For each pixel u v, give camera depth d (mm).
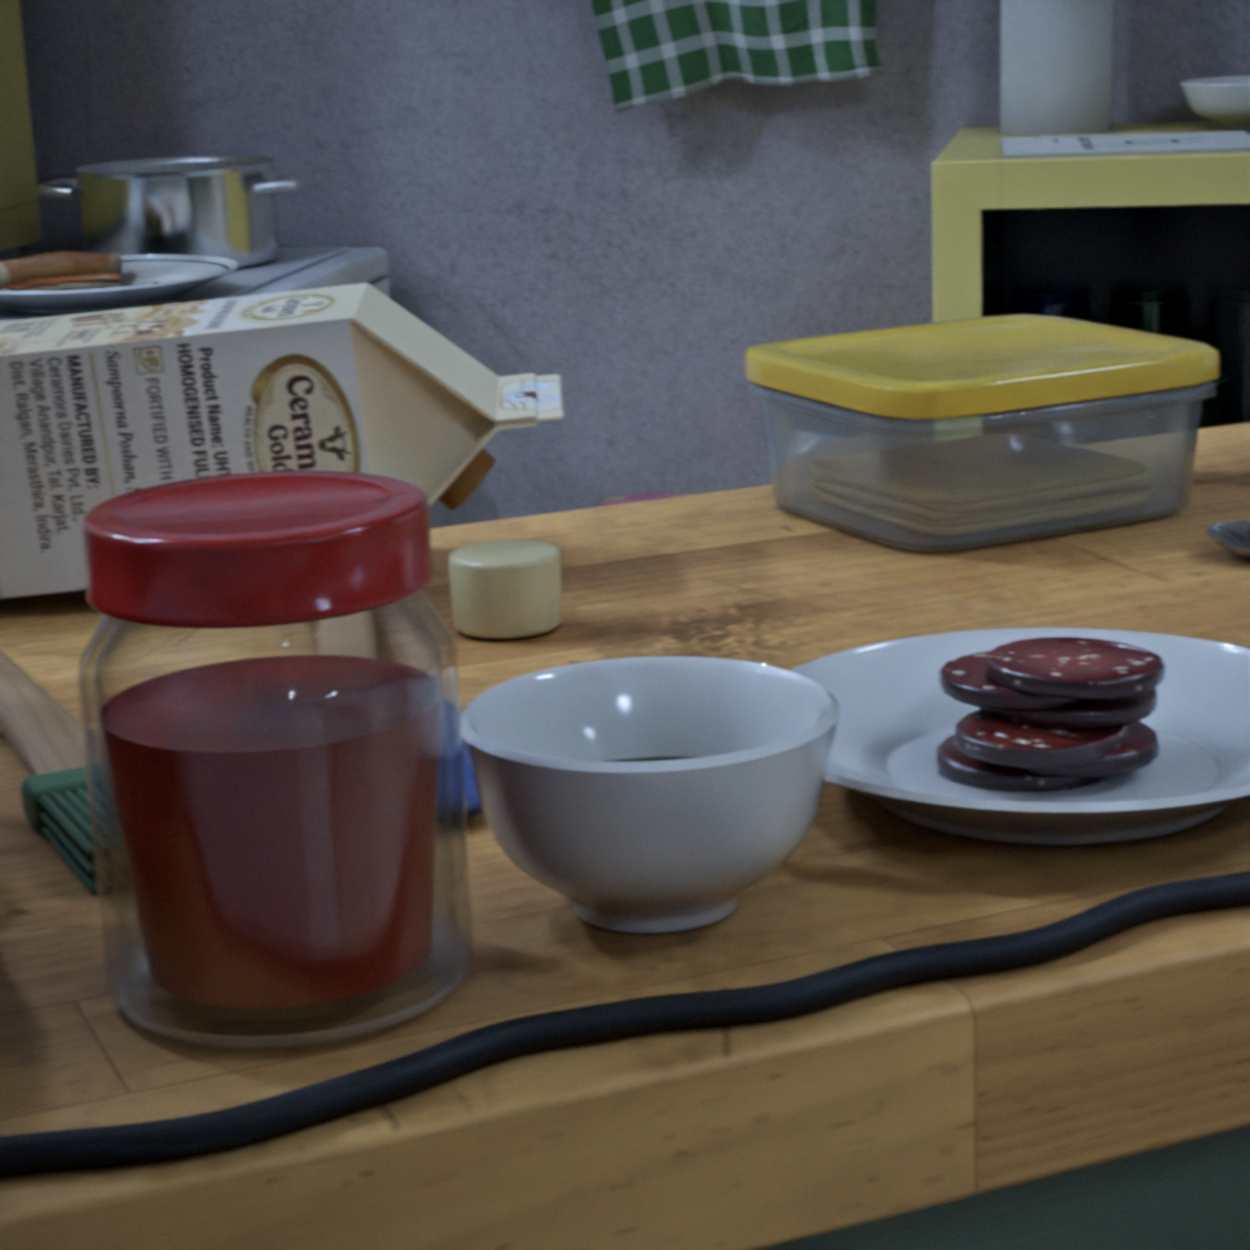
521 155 2190
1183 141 1853
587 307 2214
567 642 710
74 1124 426
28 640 735
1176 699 600
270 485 476
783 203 2160
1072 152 1800
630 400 2228
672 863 476
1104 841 535
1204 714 591
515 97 2178
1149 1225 538
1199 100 1968
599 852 476
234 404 747
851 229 2155
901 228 2148
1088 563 774
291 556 430
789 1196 454
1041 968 474
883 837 546
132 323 776
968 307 1826
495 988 475
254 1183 411
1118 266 2111
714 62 2089
